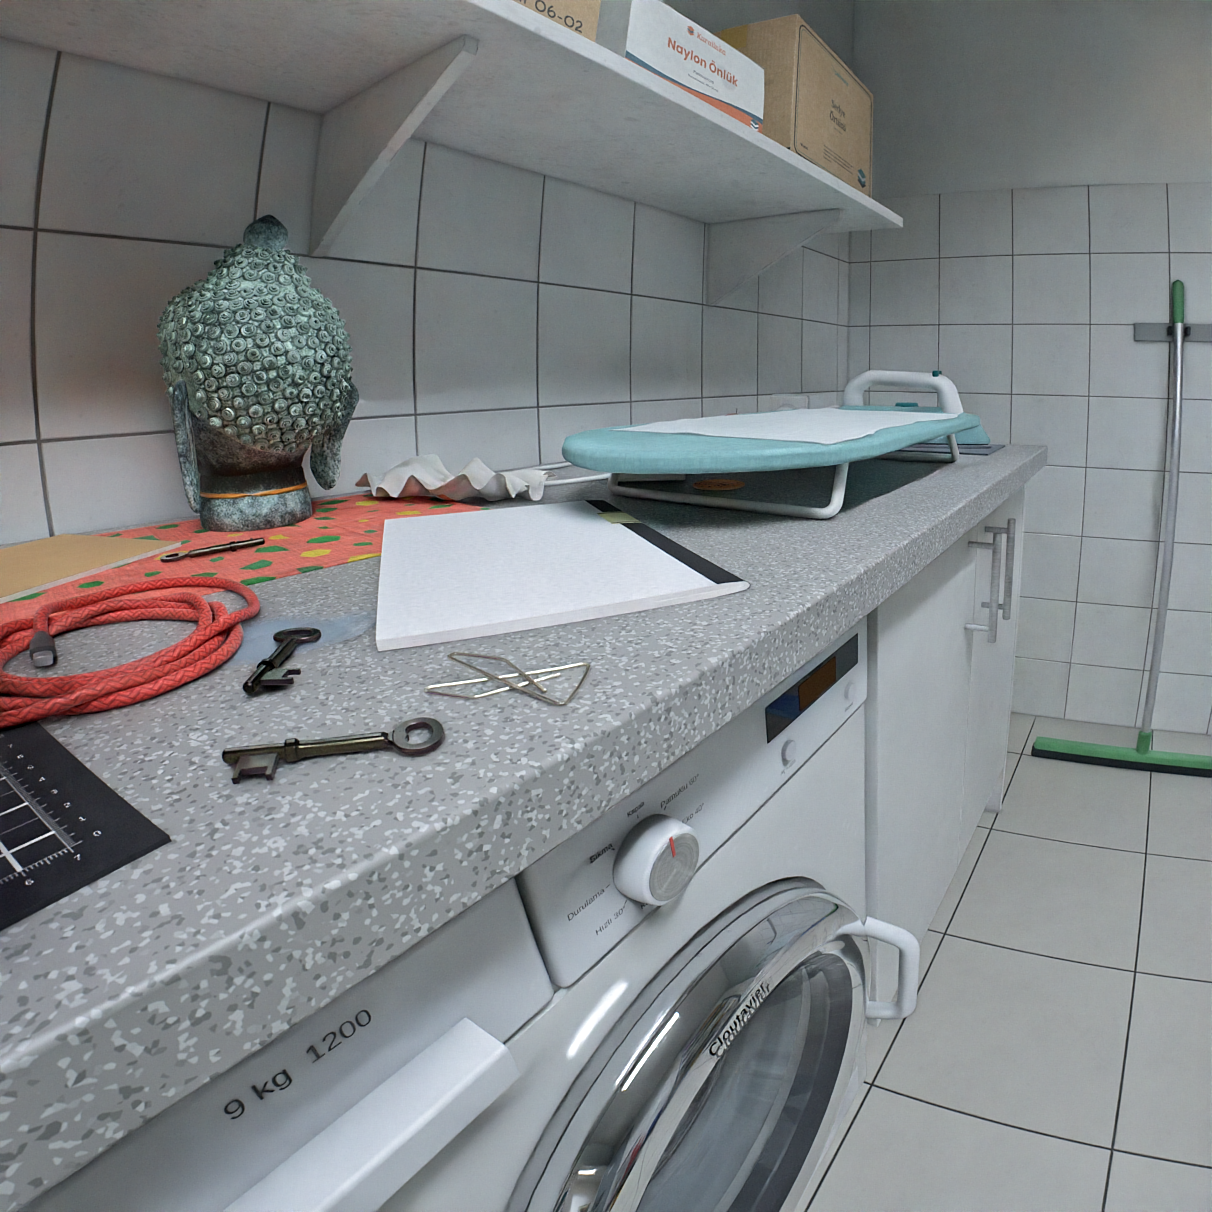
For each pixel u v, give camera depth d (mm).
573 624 313
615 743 220
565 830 192
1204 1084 591
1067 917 965
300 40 398
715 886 354
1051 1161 506
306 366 426
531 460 885
